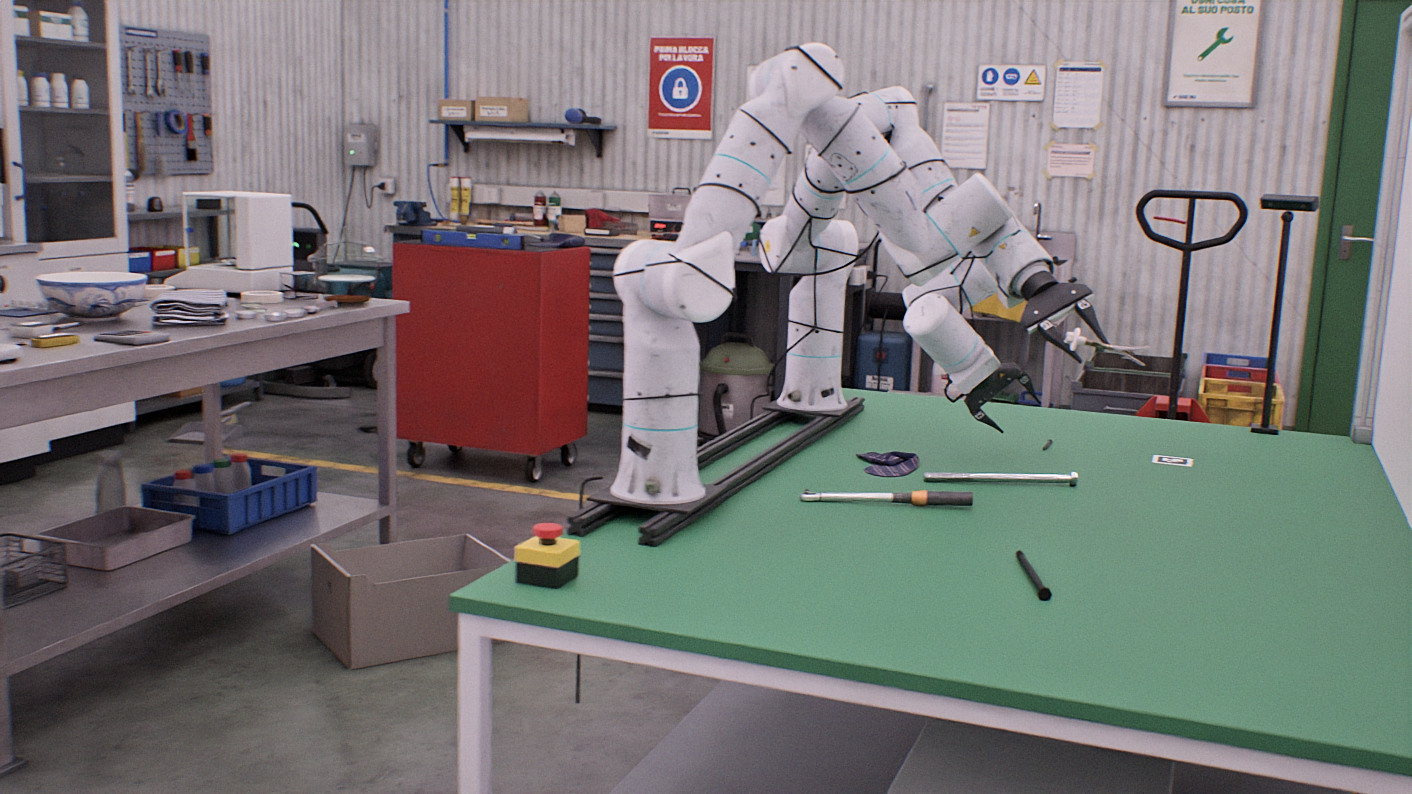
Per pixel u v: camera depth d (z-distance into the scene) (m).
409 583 3.522
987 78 6.488
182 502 3.951
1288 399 6.255
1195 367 6.368
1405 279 2.819
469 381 5.396
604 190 7.278
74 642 3.030
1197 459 2.900
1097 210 6.412
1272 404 5.120
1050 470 2.754
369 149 7.675
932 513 2.398
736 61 6.919
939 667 1.683
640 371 2.248
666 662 1.796
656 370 2.239
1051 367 6.146
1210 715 1.565
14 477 5.186
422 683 3.412
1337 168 6.028
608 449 6.063
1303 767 1.526
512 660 3.581
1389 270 3.076
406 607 3.531
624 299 2.298
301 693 3.327
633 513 2.334
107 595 3.293
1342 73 5.950
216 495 3.778
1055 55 6.369
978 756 2.077
